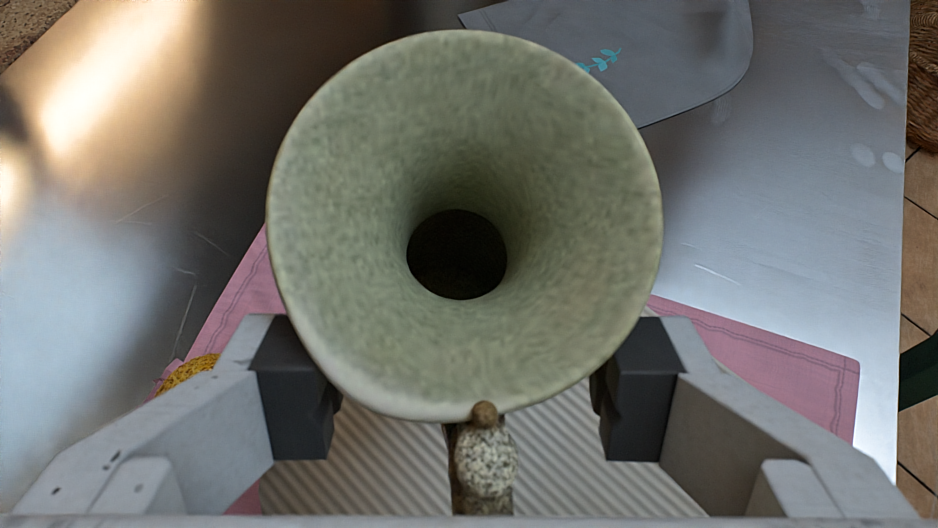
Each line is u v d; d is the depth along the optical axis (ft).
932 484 3.907
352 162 0.316
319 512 1.071
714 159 1.475
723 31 1.586
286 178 0.293
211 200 1.418
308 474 1.102
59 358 1.225
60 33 1.700
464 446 0.269
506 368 0.287
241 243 1.359
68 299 1.291
